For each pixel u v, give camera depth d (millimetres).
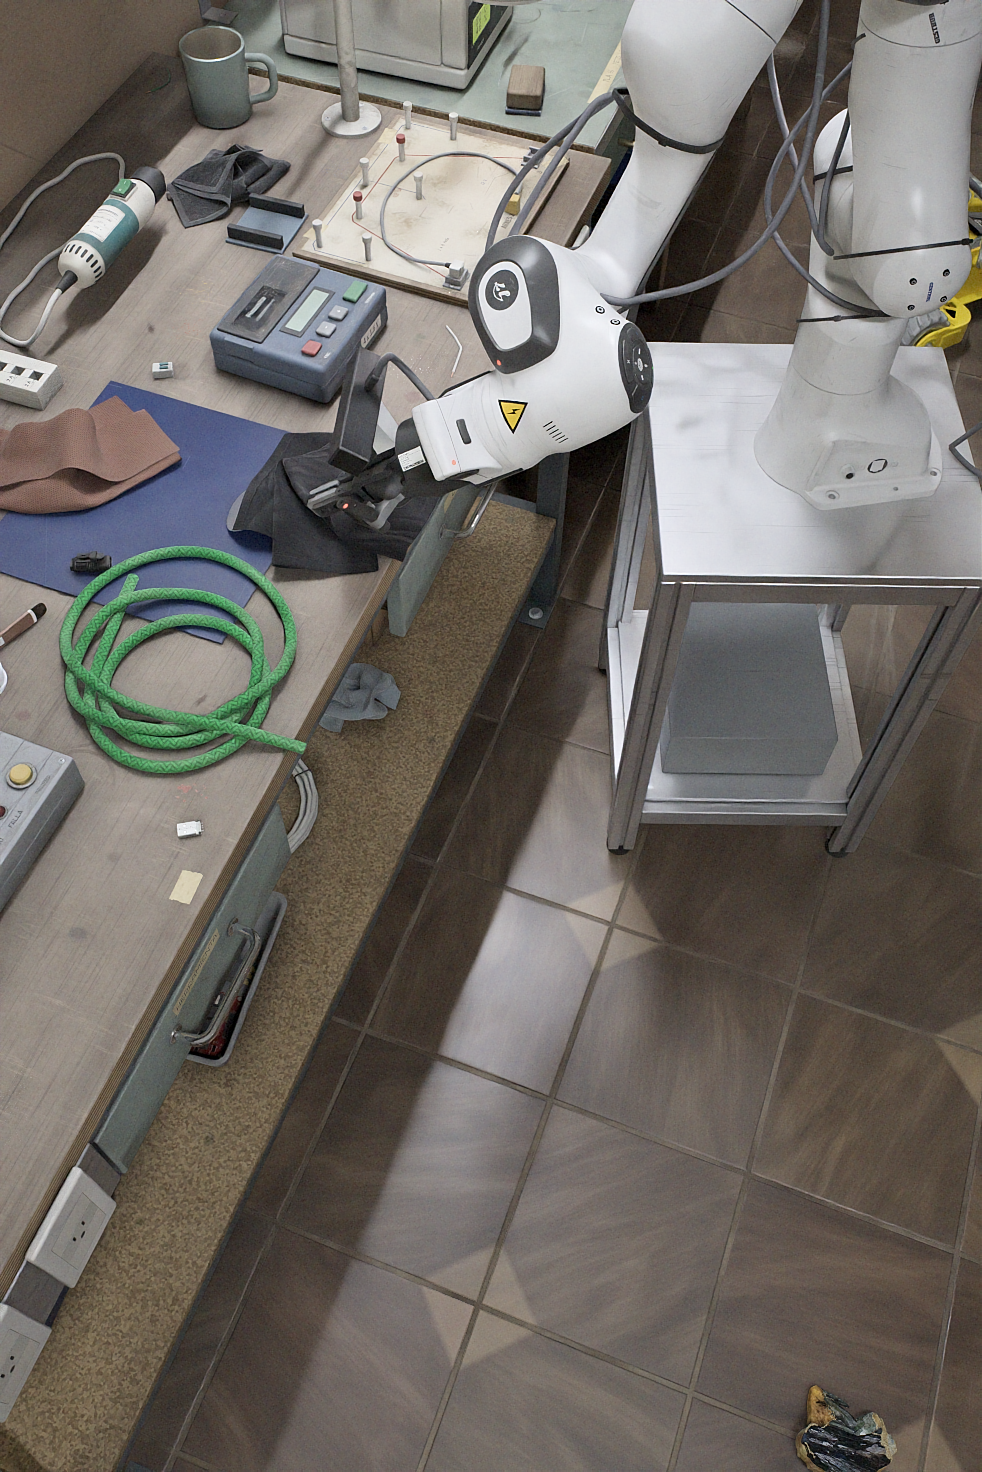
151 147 1595
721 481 1514
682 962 1926
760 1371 1626
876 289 1207
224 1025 1606
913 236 1168
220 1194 1502
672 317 2719
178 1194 1502
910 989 1907
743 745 1860
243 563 1215
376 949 1930
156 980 1002
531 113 1690
